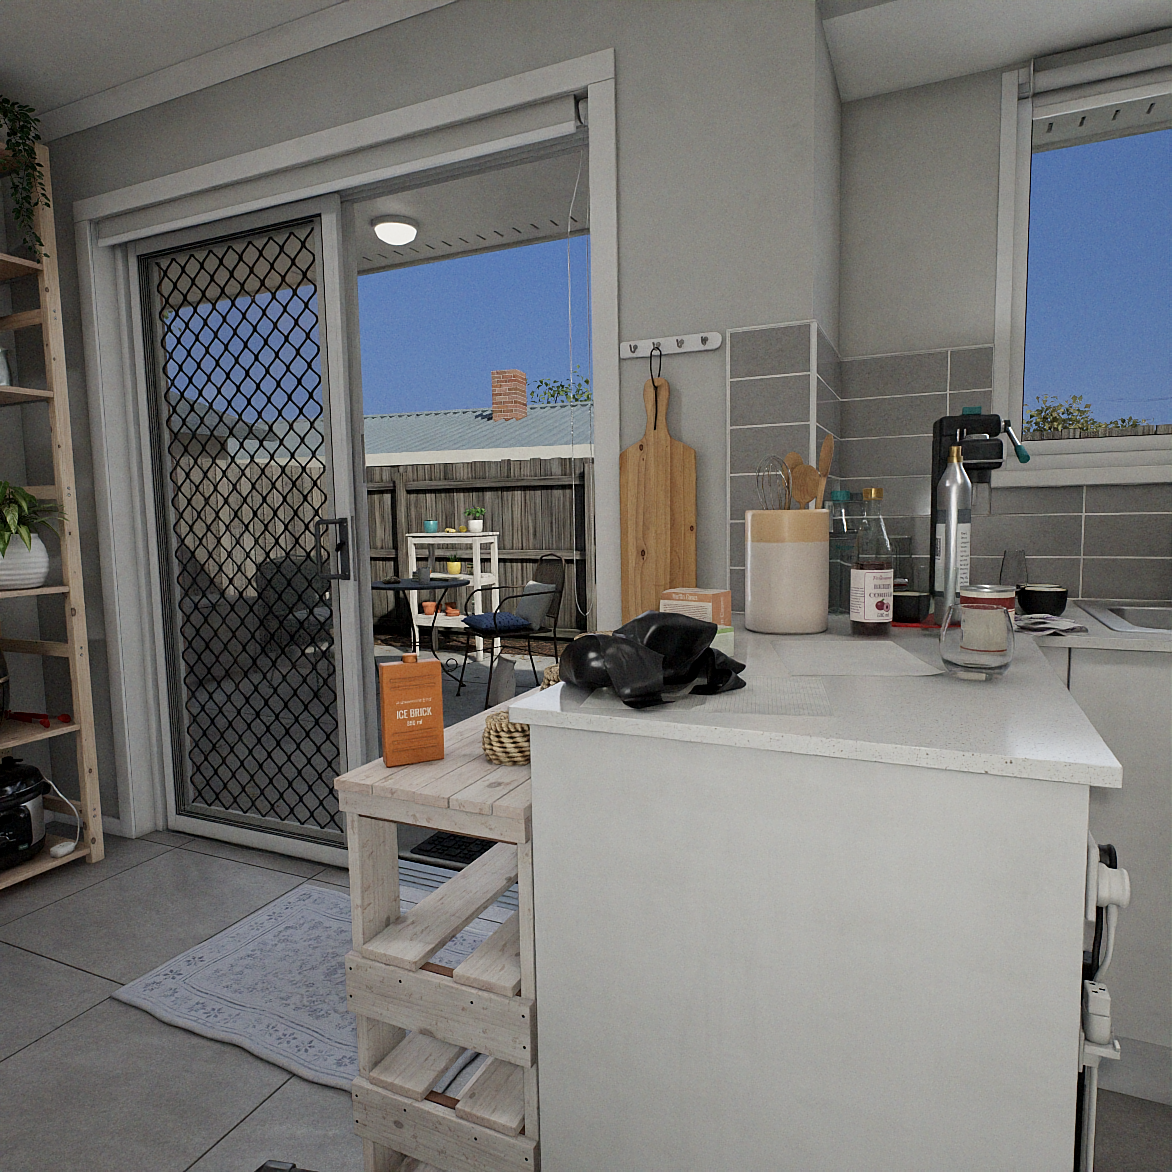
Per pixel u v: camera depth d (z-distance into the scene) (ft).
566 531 21.651
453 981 3.504
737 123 5.520
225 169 7.487
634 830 3.017
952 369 6.474
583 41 5.933
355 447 7.844
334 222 7.413
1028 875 2.458
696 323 5.773
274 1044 5.401
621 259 5.967
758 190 5.502
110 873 8.147
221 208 7.645
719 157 5.593
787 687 3.375
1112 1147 4.446
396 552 23.988
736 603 5.816
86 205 8.346
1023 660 3.867
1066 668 4.619
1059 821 2.408
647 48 5.735
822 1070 2.795
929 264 6.496
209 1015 5.736
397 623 24.225
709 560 5.899
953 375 6.475
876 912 2.664
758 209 5.514
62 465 8.016
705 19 5.545
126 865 8.329
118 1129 4.715
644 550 5.995
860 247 6.703
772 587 4.773
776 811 2.777
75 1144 4.607
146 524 8.951
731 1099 2.952
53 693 9.449
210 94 7.530
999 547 6.451
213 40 7.093
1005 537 6.426
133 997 5.964
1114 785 2.291
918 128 6.437
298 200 7.683
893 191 6.557
